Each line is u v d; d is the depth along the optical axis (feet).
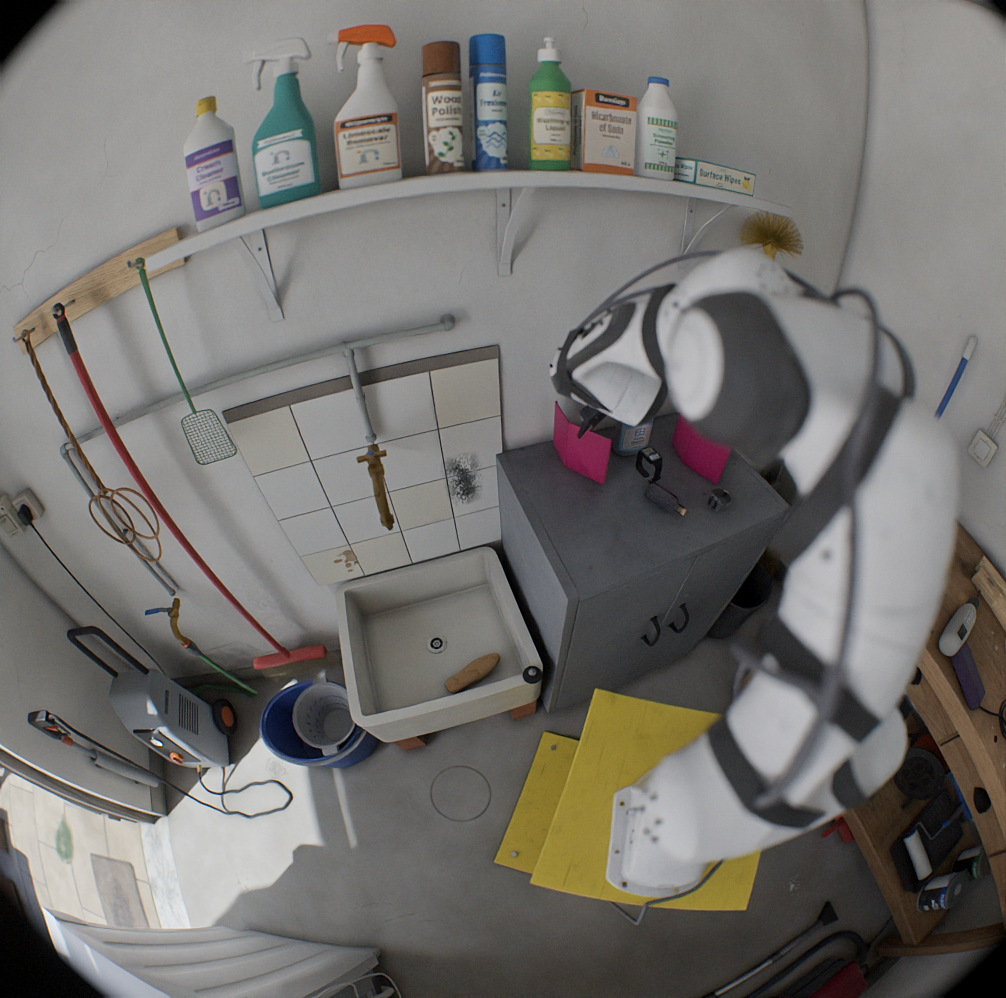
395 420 2.844
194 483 2.495
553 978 1.925
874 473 0.515
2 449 1.359
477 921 2.492
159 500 2.429
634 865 1.189
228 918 1.838
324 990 0.957
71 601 2.473
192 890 1.943
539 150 1.641
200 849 2.455
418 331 2.409
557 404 3.155
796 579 0.686
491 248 2.301
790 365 0.613
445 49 1.133
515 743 4.091
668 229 2.556
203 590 3.168
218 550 2.963
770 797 0.461
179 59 0.753
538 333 2.821
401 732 3.043
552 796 3.587
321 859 2.829
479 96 1.408
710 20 1.390
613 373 1.926
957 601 1.983
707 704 4.307
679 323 0.805
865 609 0.523
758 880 2.522
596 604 2.604
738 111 1.966
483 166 1.671
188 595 3.128
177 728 2.764
